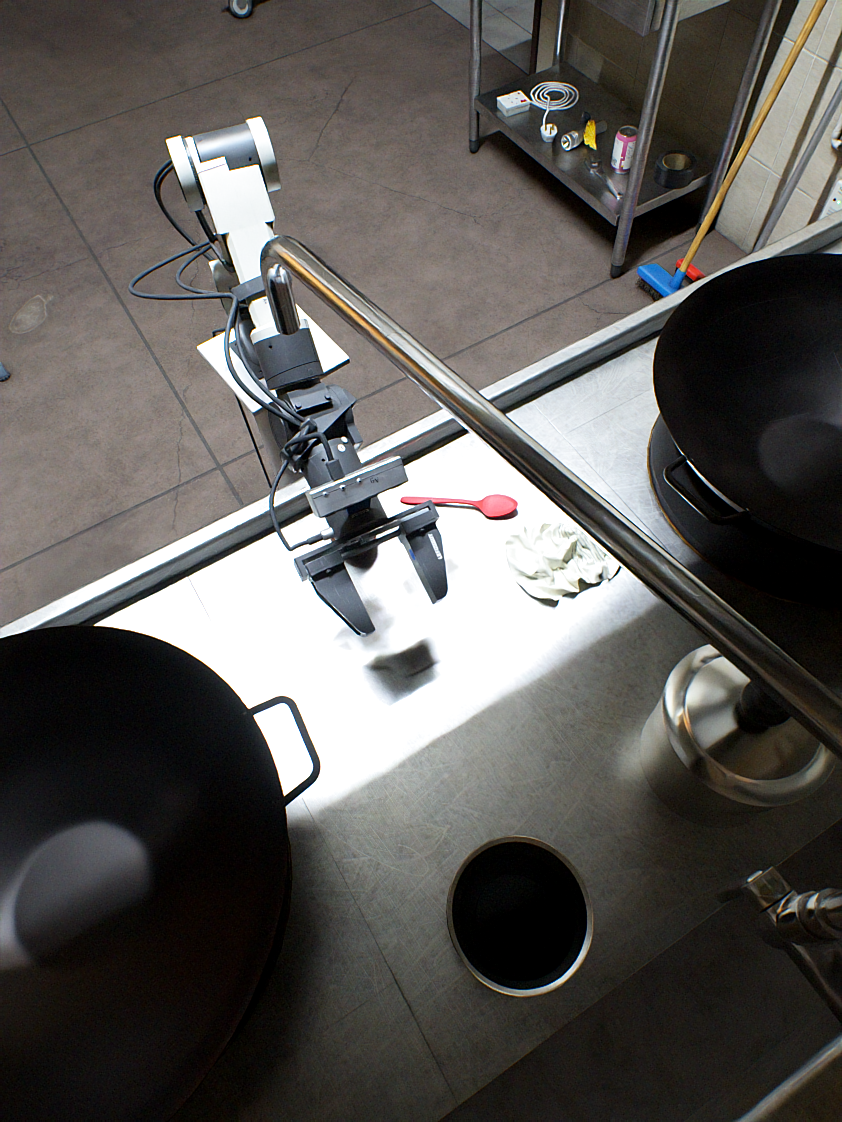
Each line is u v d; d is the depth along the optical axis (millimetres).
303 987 701
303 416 726
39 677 746
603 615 878
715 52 2122
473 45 2381
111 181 2698
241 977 599
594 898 728
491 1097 694
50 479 2032
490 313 2279
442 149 2709
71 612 876
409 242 2461
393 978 702
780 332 974
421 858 753
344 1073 667
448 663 857
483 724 819
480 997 691
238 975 604
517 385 1019
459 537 941
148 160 2752
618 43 2407
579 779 785
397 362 463
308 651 872
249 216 696
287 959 713
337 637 878
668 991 730
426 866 749
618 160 2227
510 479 982
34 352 2279
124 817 754
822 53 1868
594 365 1076
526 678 844
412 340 461
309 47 3105
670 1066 700
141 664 736
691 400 924
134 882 726
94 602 883
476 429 432
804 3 1849
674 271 2336
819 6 1673
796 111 1996
